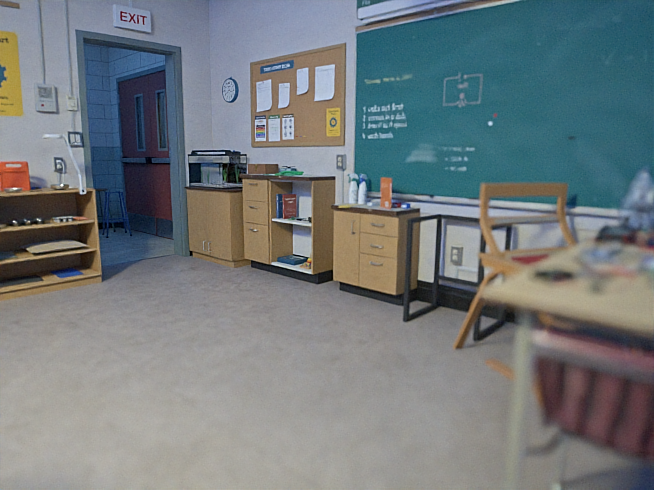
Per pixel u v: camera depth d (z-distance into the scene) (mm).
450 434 1805
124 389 2134
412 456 1670
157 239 6010
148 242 5798
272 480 1539
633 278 1301
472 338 2778
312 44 3895
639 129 2400
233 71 4657
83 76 3995
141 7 4286
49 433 1772
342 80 3705
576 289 1190
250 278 4124
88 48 6348
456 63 3048
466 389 2161
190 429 1827
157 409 1969
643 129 2387
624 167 2474
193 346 2638
